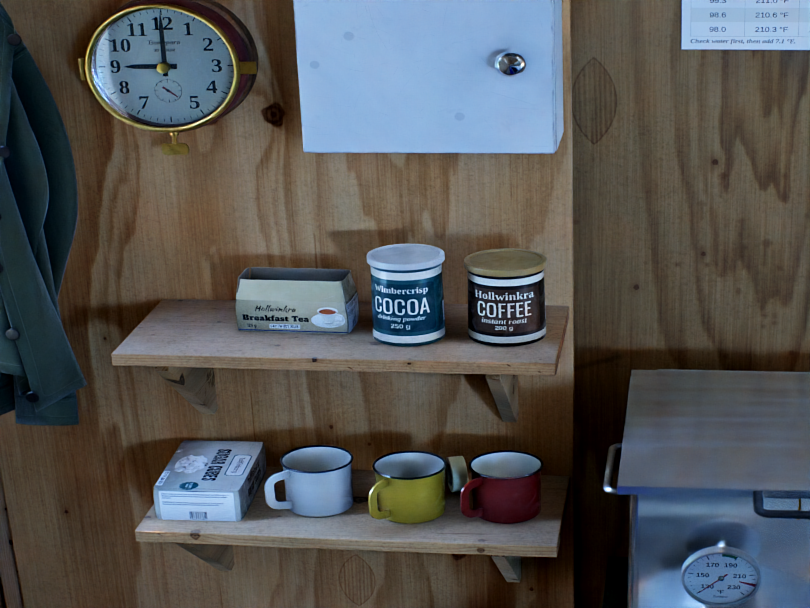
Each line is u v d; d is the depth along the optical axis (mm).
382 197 2217
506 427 2329
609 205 2293
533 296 2085
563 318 2194
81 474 2451
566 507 2367
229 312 2254
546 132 2024
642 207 2288
